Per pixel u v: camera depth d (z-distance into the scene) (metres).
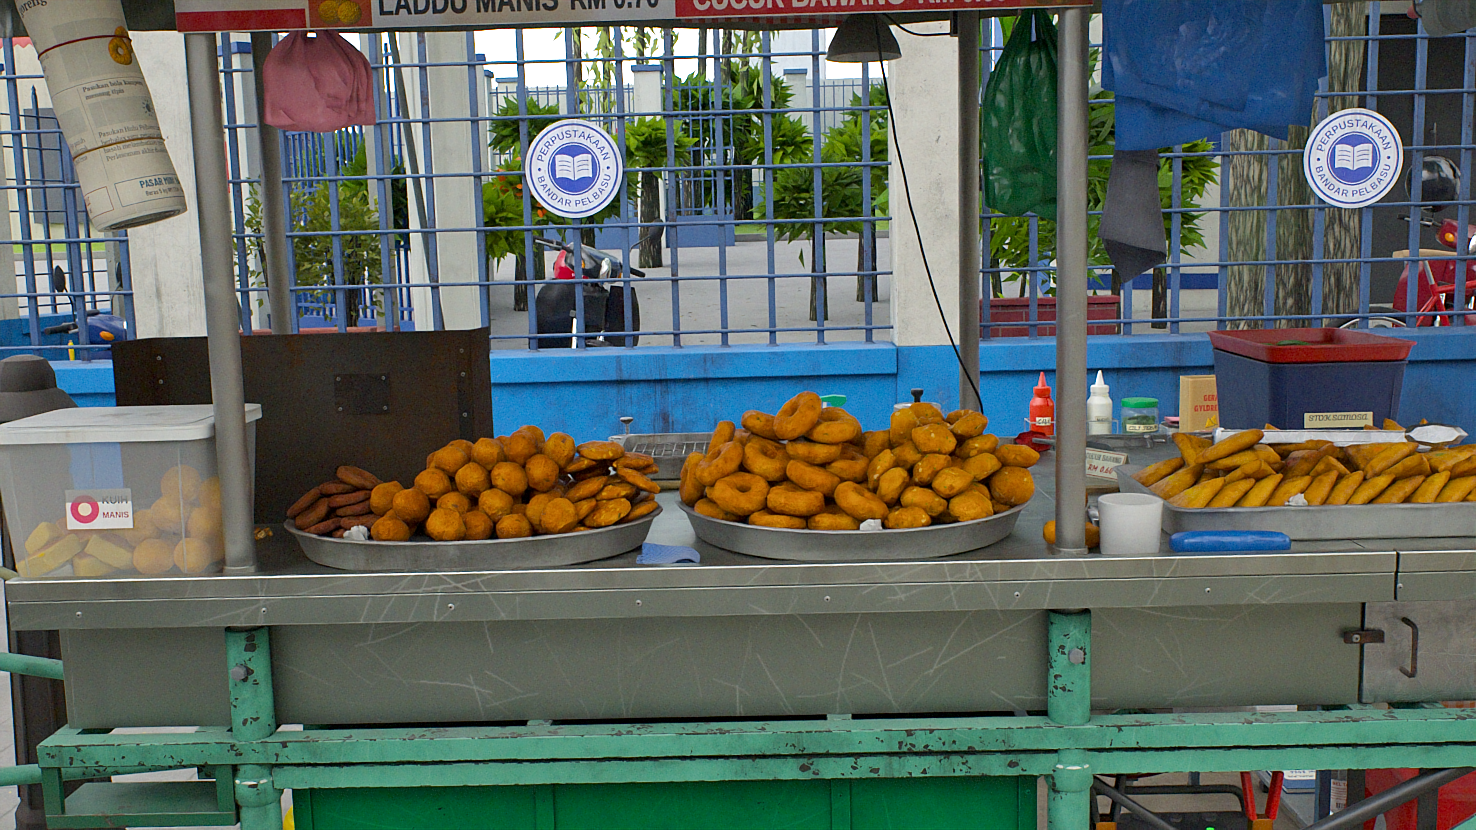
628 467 1.649
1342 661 1.582
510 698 1.606
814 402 1.620
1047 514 1.785
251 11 1.454
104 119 1.431
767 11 1.445
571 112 5.699
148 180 1.450
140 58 5.538
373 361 1.825
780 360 5.635
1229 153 5.660
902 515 1.562
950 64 5.486
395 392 1.830
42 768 1.578
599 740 1.557
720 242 5.762
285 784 1.579
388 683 1.606
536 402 5.712
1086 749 1.556
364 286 5.798
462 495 1.597
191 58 1.470
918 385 5.662
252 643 1.554
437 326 5.831
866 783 1.615
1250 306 7.607
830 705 1.600
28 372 2.809
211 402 1.836
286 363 1.826
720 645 1.593
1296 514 1.591
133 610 1.517
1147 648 1.584
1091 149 6.296
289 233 5.774
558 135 5.694
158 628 1.602
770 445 1.669
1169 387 5.657
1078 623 1.530
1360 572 1.485
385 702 1.609
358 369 1.827
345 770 1.575
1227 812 1.755
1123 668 1.588
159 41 5.528
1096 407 3.847
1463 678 1.580
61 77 1.425
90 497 1.534
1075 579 1.495
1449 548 1.487
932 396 5.667
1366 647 1.577
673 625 1.590
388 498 1.622
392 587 1.505
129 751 1.568
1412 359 5.589
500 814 1.629
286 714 1.613
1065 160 1.471
